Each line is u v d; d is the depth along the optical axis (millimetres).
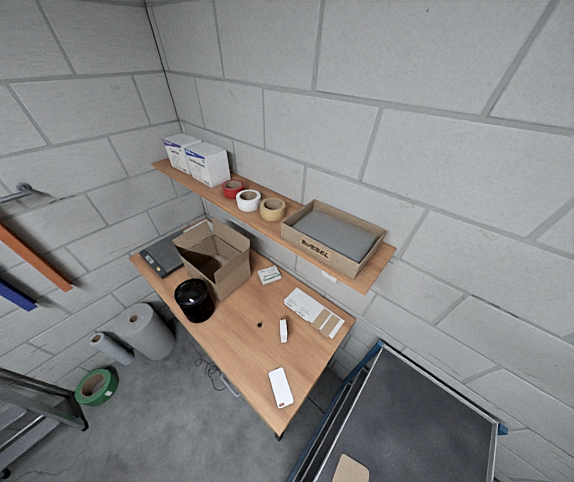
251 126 902
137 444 1395
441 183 563
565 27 341
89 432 1435
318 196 862
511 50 386
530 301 571
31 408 1170
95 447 1383
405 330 936
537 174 444
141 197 1304
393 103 542
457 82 449
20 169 891
